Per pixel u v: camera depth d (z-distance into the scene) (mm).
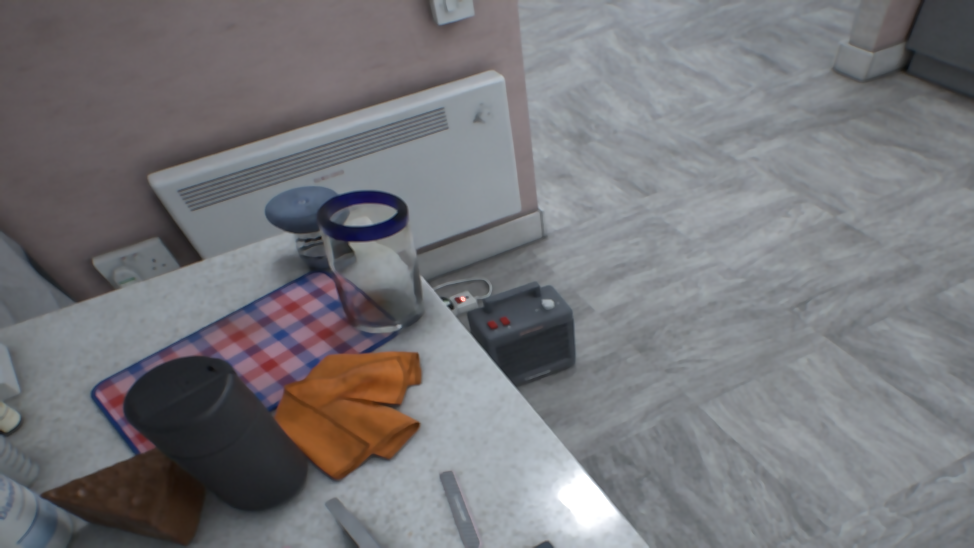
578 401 1654
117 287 1532
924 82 2514
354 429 619
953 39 2347
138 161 1379
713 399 1622
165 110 1330
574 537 541
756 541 1373
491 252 2035
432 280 2008
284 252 829
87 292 1546
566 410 1639
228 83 1346
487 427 622
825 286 1844
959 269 1842
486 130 1615
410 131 1523
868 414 1554
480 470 592
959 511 1377
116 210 1434
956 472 1436
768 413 1581
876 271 1866
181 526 554
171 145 1385
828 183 2153
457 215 1775
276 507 585
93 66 1218
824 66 2663
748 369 1674
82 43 1185
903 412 1549
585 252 2031
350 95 1480
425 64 1505
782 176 2200
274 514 581
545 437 609
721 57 2791
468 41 1511
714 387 1646
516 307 1553
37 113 1234
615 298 1886
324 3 1316
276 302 762
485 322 1529
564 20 3181
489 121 1600
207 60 1297
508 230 1998
